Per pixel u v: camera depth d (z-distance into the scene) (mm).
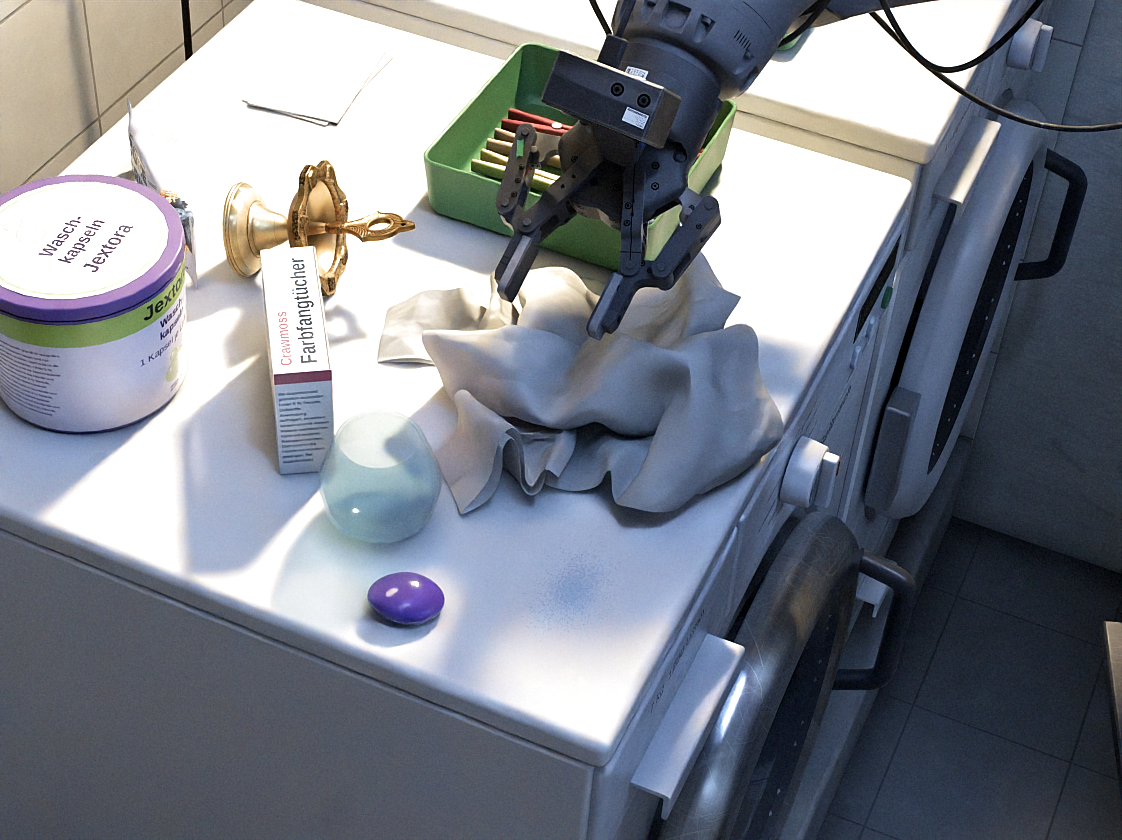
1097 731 2338
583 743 1054
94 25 1575
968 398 2104
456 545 1152
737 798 1312
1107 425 2390
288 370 1132
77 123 1599
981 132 1649
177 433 1210
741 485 1202
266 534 1151
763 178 1441
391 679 1092
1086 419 2398
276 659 1129
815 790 2071
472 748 1101
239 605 1113
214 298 1308
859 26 1607
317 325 1163
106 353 1157
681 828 1299
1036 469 2483
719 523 1177
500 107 1459
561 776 1081
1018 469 2496
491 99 1439
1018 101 1873
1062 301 2303
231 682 1167
